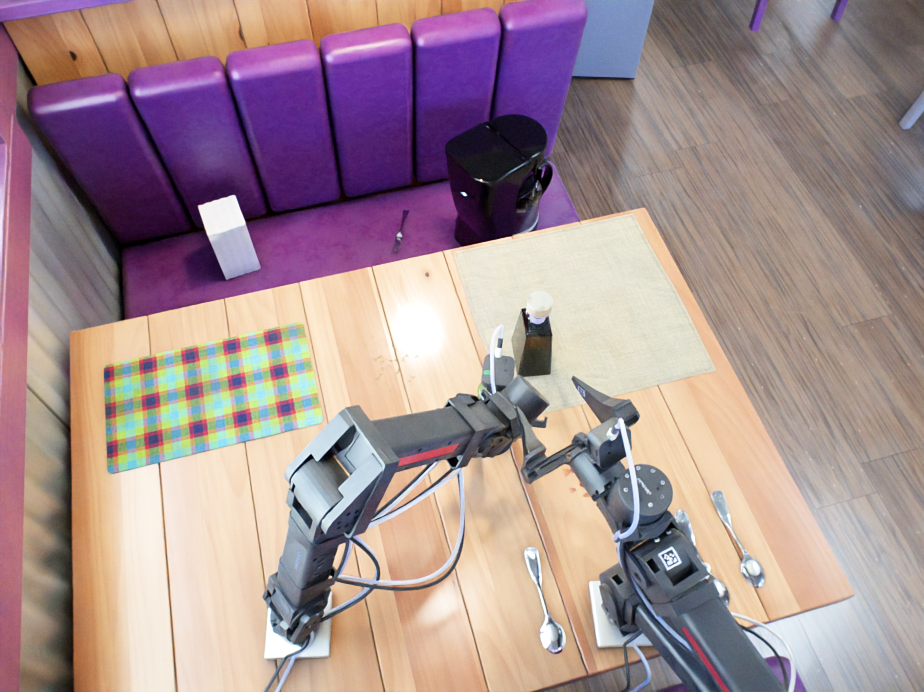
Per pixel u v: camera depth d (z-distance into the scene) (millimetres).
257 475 1251
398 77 1600
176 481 1247
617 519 901
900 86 2834
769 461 1255
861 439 2083
